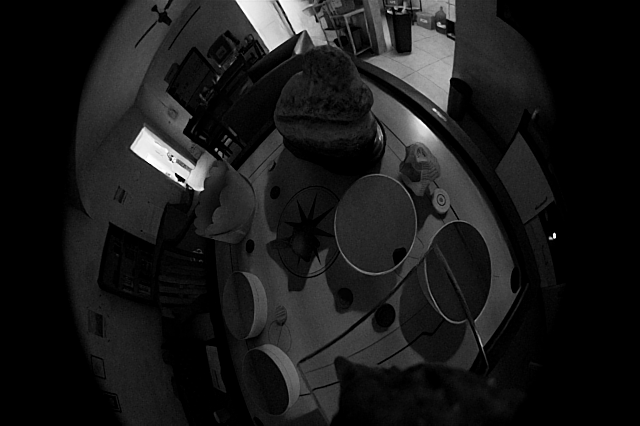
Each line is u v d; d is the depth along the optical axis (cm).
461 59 47.9
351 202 24.6
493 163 55.1
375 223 21.9
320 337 24.0
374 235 21.5
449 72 88.7
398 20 89.0
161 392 54.5
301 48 59.6
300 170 37.6
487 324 10.6
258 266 34.8
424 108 25.3
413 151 20.2
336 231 24.3
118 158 91.8
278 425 19.6
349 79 18.4
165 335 102.7
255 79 110.9
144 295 98.5
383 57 135.9
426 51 110.2
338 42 160.3
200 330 138.3
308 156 32.9
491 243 14.1
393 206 21.3
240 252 39.2
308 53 17.8
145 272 122.9
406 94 28.4
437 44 105.4
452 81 64.1
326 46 16.4
